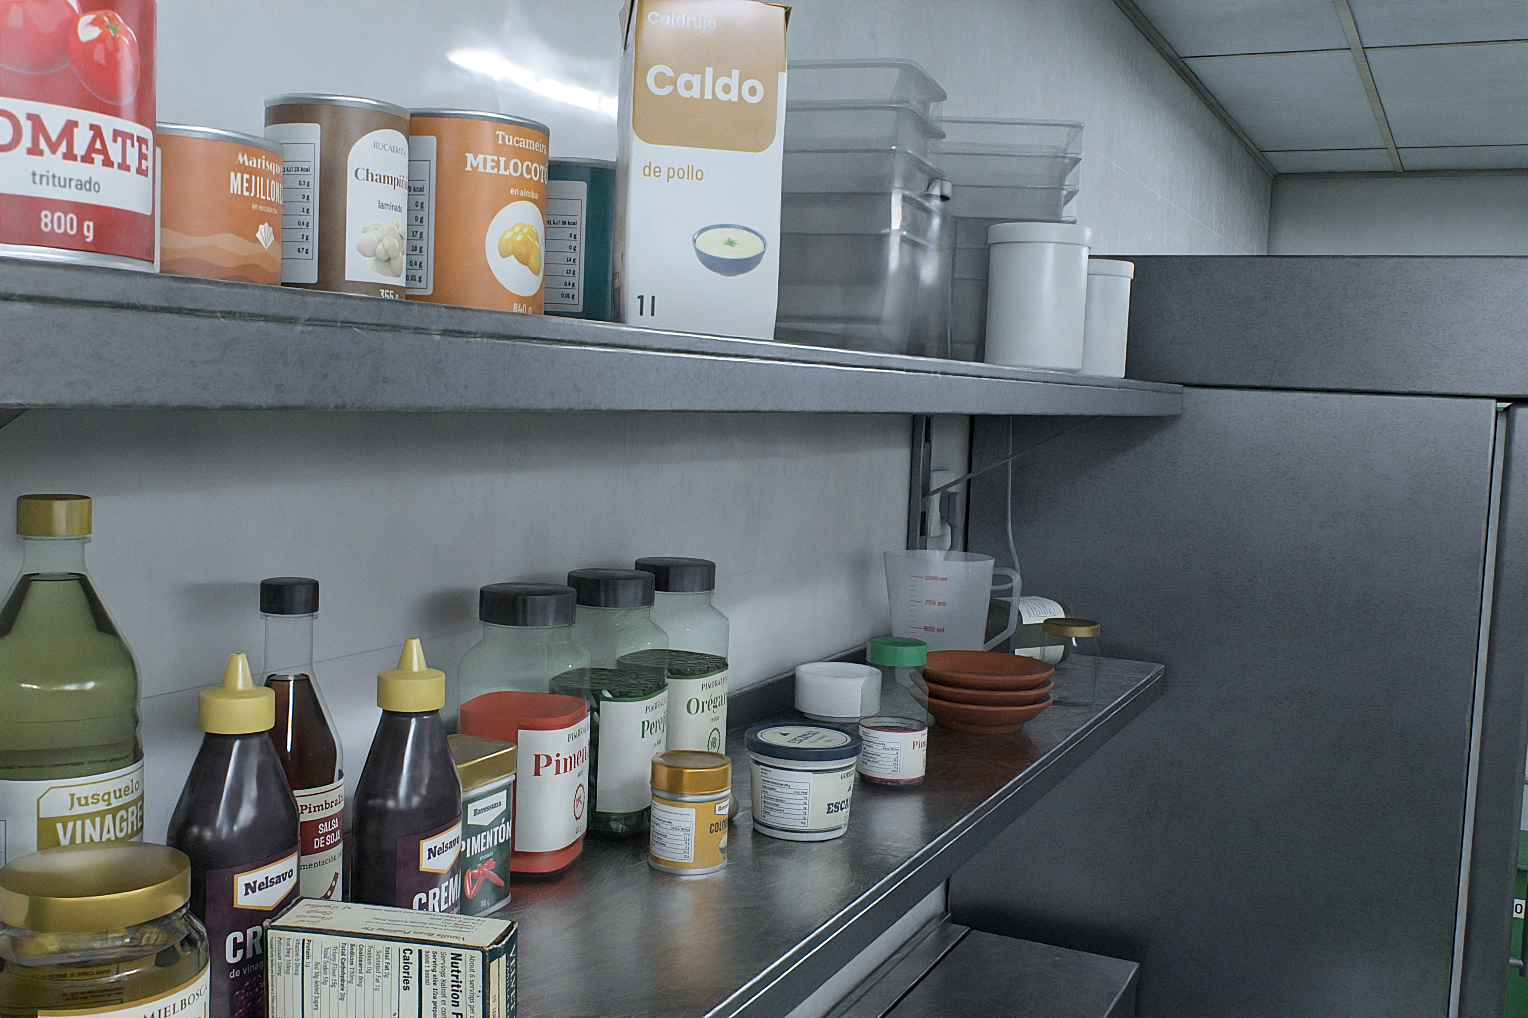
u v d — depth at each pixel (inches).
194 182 25.71
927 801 49.06
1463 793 73.50
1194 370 77.84
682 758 41.62
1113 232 111.01
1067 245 56.19
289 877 28.23
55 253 16.93
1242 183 163.94
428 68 39.61
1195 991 79.50
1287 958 77.40
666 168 33.47
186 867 24.47
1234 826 78.19
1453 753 73.54
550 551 46.50
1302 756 76.57
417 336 21.52
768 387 32.13
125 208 17.74
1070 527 81.05
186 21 32.29
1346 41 117.16
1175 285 78.02
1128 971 76.88
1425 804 74.21
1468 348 72.32
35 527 26.93
